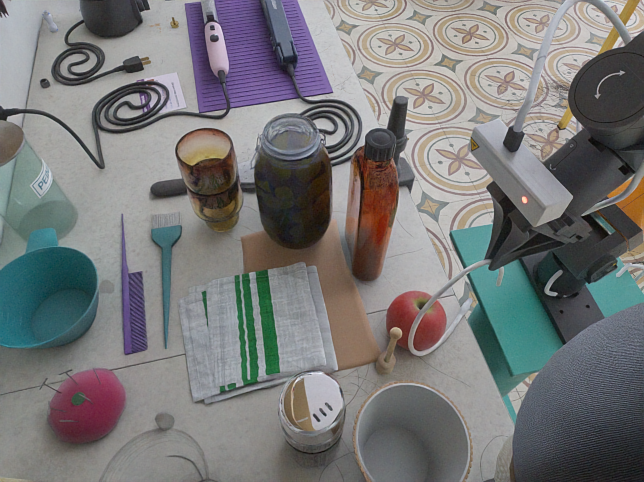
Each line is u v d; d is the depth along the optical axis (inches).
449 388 20.87
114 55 34.92
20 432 19.80
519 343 24.47
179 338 22.20
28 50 34.27
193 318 22.61
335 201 26.96
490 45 89.07
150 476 18.85
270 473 18.92
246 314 22.51
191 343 21.93
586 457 7.94
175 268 24.40
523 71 84.52
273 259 24.72
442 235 63.93
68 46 35.56
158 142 29.69
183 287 23.76
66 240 25.40
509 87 82.01
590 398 8.28
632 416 7.55
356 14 95.14
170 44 35.72
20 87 31.77
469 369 21.36
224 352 21.44
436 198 67.64
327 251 24.97
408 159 72.07
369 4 97.30
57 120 24.44
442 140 74.43
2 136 21.23
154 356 21.70
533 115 77.81
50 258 22.41
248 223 26.06
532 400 9.90
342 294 23.51
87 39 36.08
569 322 24.72
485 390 20.82
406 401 17.76
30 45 34.81
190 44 35.52
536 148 73.42
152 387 20.88
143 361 21.56
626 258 61.84
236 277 23.77
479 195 68.03
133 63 33.27
